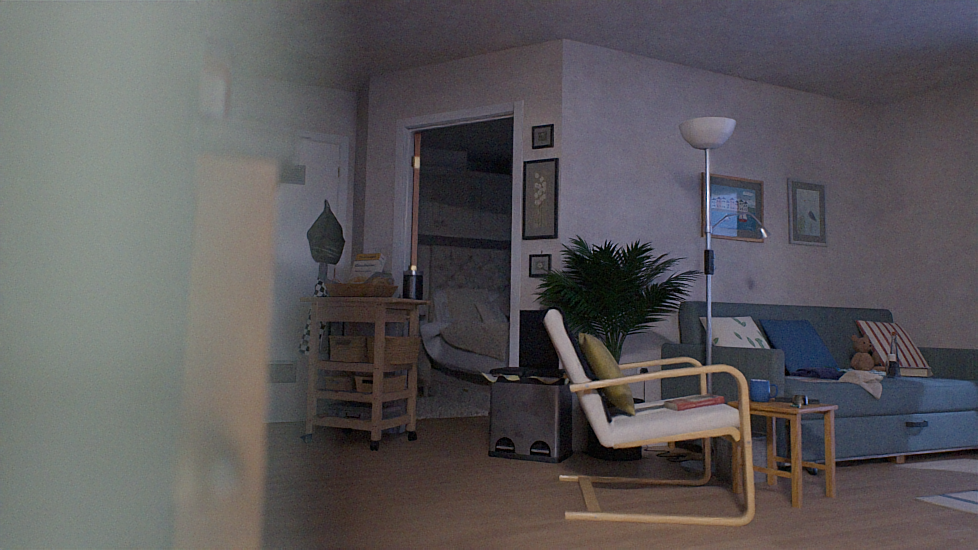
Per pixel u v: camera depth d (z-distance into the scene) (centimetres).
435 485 292.3
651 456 368.3
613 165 403.4
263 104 468.1
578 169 393.0
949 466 357.8
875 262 492.4
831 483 285.4
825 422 289.1
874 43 393.2
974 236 436.1
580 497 277.0
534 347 385.6
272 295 67.8
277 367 459.5
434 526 233.4
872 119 502.5
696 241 425.2
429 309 661.4
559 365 378.4
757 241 443.8
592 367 274.6
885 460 370.8
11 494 5.3
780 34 383.8
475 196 649.8
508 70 410.7
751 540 225.2
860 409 341.1
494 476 312.0
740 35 386.2
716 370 245.8
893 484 312.6
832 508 268.0
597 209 396.4
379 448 375.1
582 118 396.7
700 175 430.5
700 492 289.7
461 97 425.2
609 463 347.1
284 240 467.3
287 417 459.6
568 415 361.2
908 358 427.1
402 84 448.3
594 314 355.3
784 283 453.7
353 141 492.4
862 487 305.3
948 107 455.8
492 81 415.4
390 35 396.0
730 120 340.2
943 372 431.8
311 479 298.6
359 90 490.6
